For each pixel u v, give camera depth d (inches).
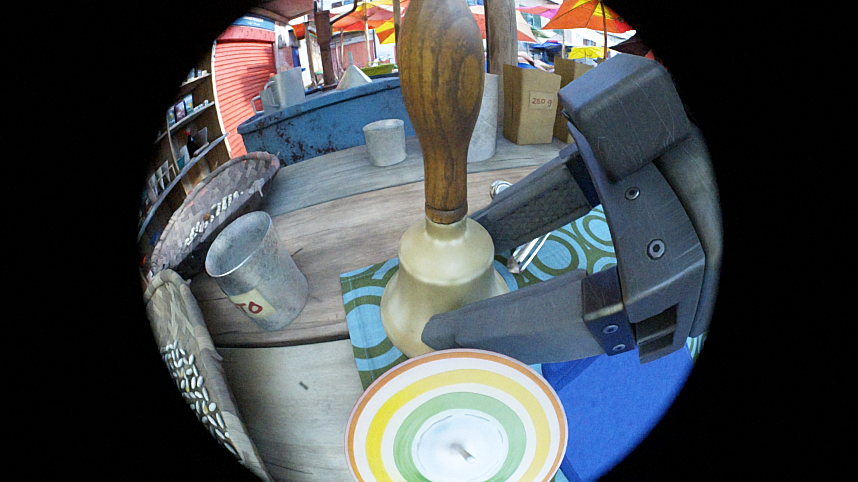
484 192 9.38
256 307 4.49
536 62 79.06
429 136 2.58
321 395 4.09
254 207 8.27
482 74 2.09
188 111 27.31
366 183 10.53
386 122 11.97
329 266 6.96
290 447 2.89
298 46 143.68
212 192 11.04
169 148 22.72
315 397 4.03
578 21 61.84
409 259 3.94
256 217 5.33
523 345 2.43
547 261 6.42
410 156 12.38
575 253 6.53
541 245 6.64
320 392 4.14
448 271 3.69
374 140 10.76
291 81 14.70
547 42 275.21
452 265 3.72
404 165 11.59
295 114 14.31
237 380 3.91
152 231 23.02
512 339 2.39
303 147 16.62
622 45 53.64
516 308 2.45
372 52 285.64
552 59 369.78
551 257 6.51
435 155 2.80
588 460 2.06
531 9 97.38
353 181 10.80
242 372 4.14
